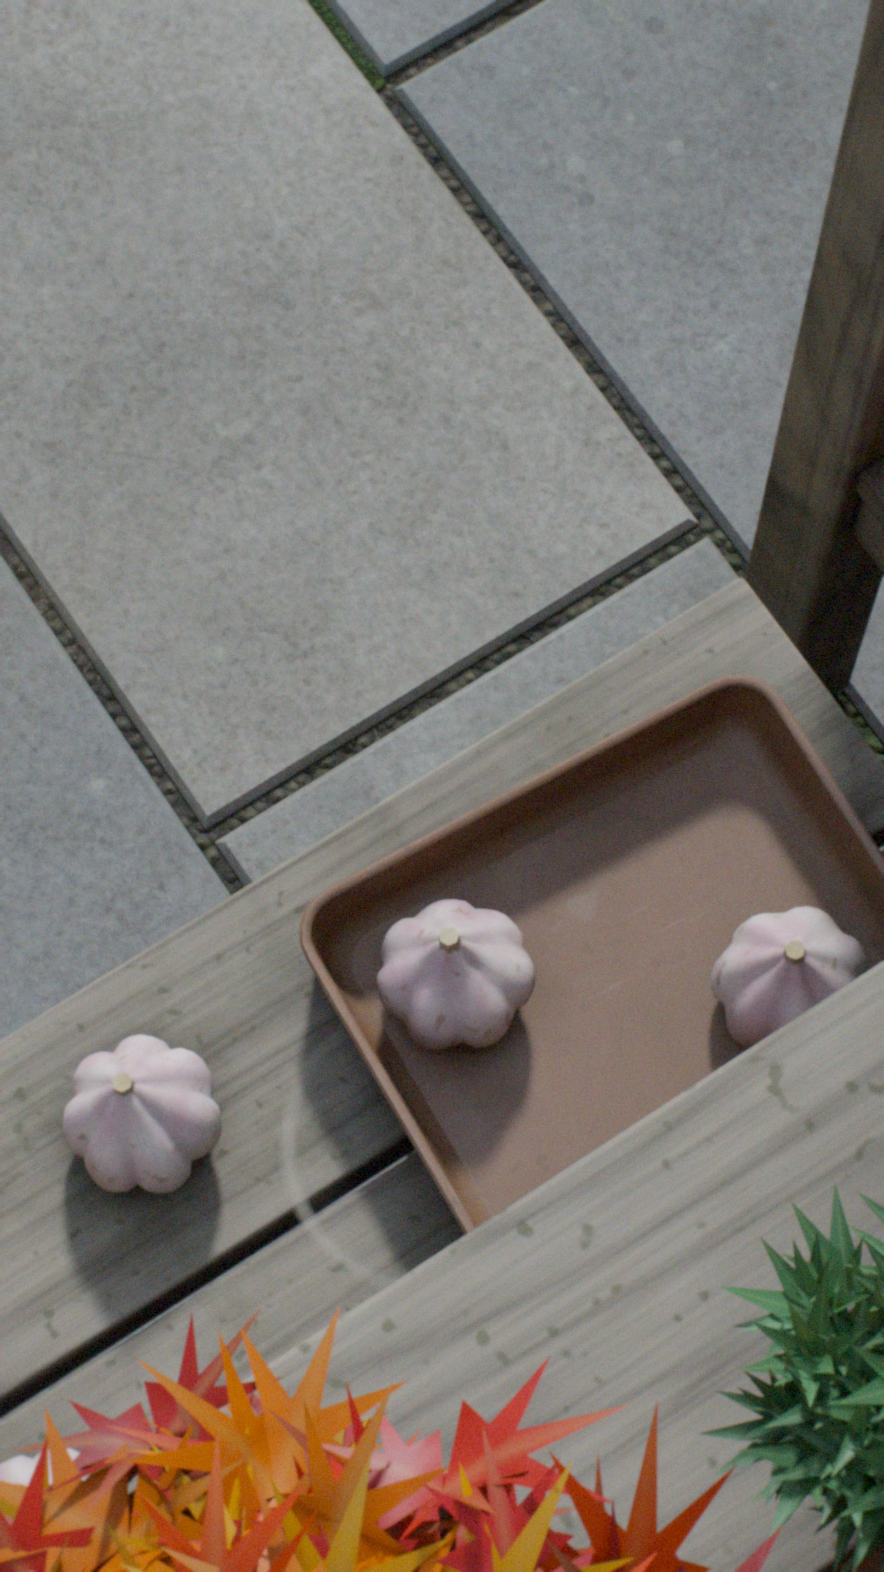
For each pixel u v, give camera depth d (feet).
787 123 5.784
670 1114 2.502
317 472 5.578
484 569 5.522
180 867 5.359
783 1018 3.729
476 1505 1.512
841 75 5.813
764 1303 2.079
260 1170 3.795
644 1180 2.486
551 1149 3.788
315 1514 1.579
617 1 5.862
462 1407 1.603
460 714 5.443
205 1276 3.803
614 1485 2.415
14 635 5.485
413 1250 3.765
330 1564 1.548
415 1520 1.524
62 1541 1.763
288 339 5.656
